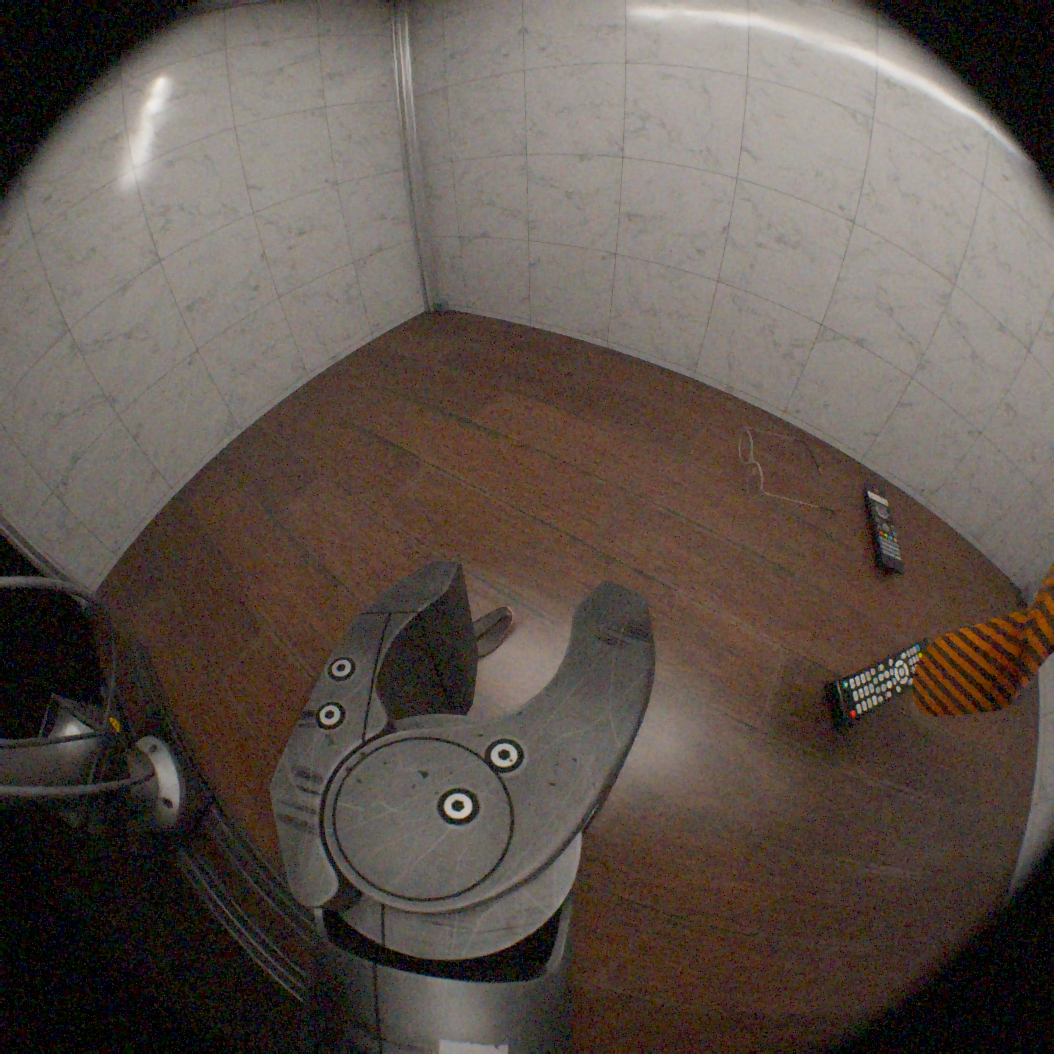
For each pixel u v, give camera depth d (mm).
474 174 500
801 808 212
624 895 190
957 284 187
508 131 404
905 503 425
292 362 586
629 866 207
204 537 412
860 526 401
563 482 452
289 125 281
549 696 82
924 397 329
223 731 261
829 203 256
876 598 333
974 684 123
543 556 391
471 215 578
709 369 569
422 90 367
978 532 342
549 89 313
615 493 441
